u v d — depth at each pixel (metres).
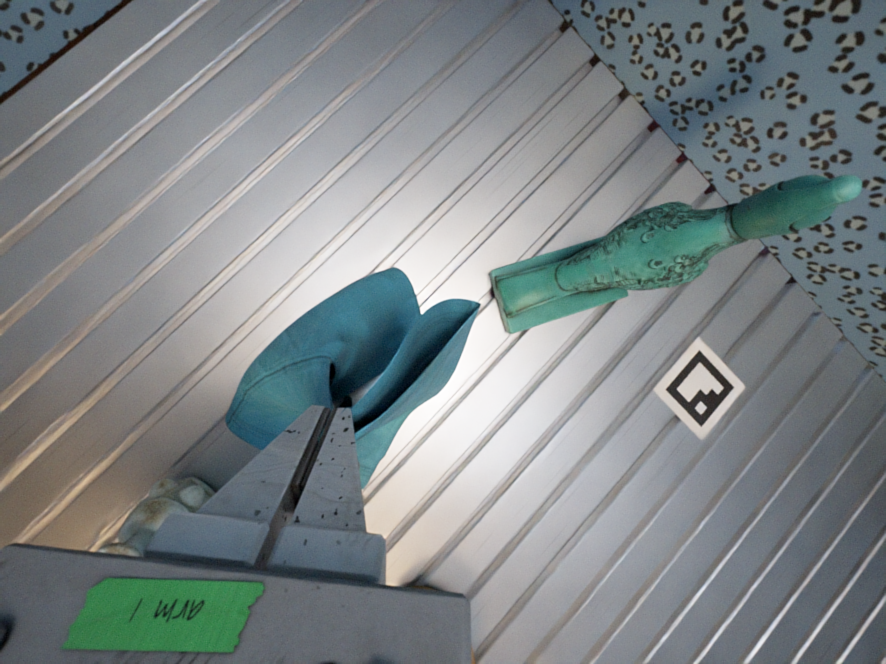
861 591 0.417
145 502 0.272
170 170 0.331
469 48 0.379
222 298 0.335
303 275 0.356
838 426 0.418
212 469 0.330
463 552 0.358
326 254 0.359
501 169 0.372
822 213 0.190
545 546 0.369
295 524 0.098
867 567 0.419
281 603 0.071
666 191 0.396
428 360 0.255
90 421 0.318
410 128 0.361
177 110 0.333
